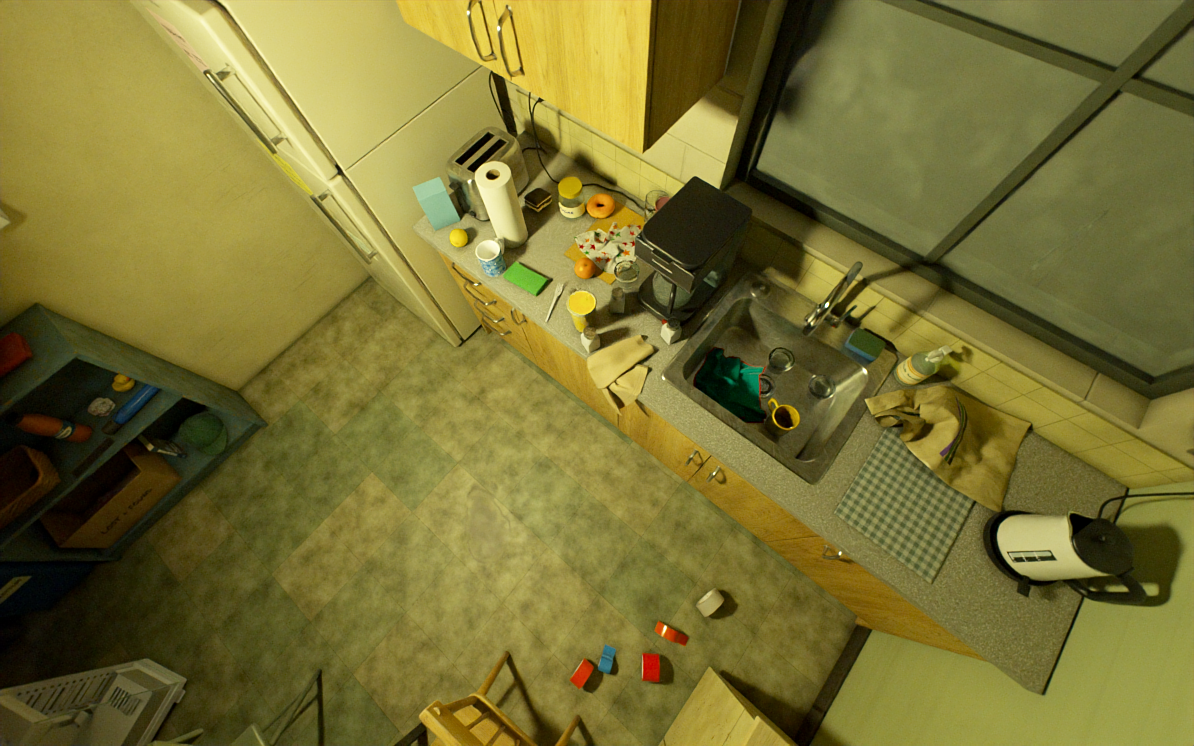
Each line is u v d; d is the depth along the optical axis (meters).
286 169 1.675
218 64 1.139
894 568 1.161
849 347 1.385
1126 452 1.135
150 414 1.876
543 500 2.154
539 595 1.999
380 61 1.279
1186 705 0.819
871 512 1.210
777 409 1.441
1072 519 1.060
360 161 1.406
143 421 1.866
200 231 1.873
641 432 1.869
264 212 2.025
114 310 1.801
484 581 2.032
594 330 1.356
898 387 1.343
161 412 1.886
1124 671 0.941
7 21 1.226
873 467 1.254
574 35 0.881
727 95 1.132
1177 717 0.819
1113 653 0.982
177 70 1.539
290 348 2.535
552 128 1.691
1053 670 1.071
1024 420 1.268
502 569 2.047
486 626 1.963
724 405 1.522
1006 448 1.253
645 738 1.787
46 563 1.953
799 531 1.462
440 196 1.535
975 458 1.236
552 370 2.108
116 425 1.828
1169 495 0.998
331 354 2.508
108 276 1.722
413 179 1.596
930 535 1.181
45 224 1.509
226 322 2.183
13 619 2.039
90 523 1.946
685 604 1.959
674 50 0.859
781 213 1.371
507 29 0.989
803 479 1.255
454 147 1.653
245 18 1.004
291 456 2.296
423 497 2.186
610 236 1.579
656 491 2.145
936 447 1.222
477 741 1.140
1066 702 1.000
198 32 1.033
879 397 1.326
